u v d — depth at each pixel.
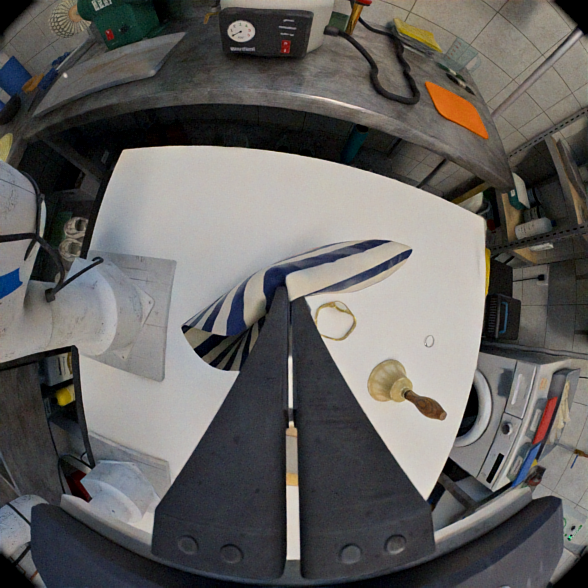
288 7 0.171
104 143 0.773
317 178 0.371
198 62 0.281
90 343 0.232
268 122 1.011
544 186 0.695
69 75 0.230
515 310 0.836
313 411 0.052
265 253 0.356
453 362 0.387
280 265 0.108
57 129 0.265
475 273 0.402
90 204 0.886
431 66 0.351
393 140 0.986
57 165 0.758
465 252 0.401
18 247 0.078
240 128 0.993
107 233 0.326
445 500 0.600
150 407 0.323
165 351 0.330
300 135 1.024
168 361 0.332
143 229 0.335
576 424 0.352
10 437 0.228
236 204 0.354
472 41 0.260
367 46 0.328
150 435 0.319
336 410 0.052
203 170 0.350
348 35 0.259
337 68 0.311
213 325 0.128
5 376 0.287
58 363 0.679
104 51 0.250
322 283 0.102
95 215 0.326
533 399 0.438
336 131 1.021
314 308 0.361
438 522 0.553
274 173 0.363
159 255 0.337
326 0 0.167
